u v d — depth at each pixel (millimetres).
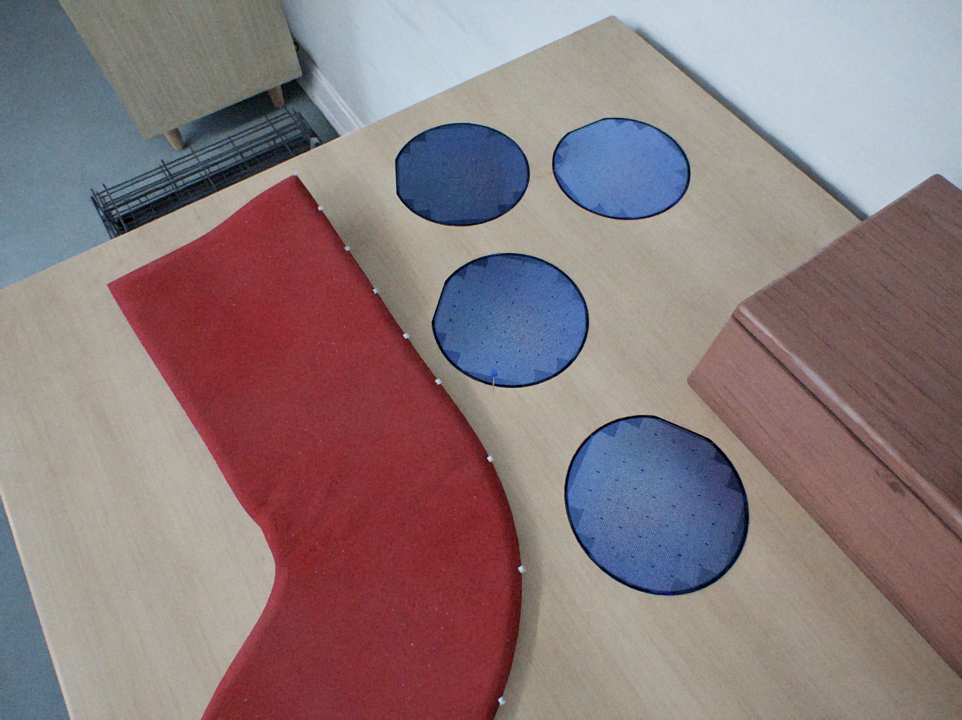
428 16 854
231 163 1343
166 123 1344
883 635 307
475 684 292
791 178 443
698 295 398
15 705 947
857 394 272
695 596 316
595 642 306
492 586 313
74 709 294
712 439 354
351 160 453
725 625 310
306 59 1469
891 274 301
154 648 306
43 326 391
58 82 1581
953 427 265
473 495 334
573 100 481
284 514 329
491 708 287
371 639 302
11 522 335
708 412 362
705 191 438
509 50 724
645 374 373
